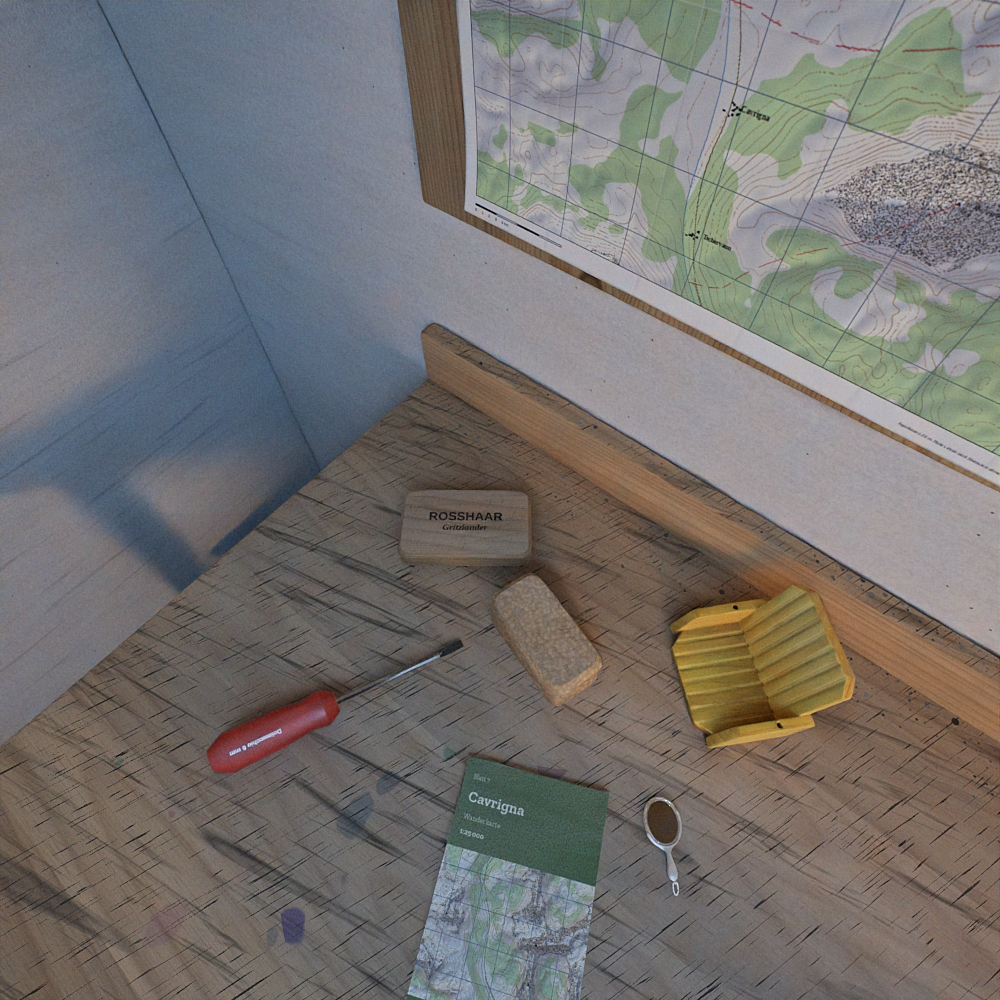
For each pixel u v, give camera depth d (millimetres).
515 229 451
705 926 426
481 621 545
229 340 1004
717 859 447
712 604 551
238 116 625
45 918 434
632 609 549
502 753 487
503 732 495
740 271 361
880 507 435
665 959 417
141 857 451
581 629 540
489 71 377
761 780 474
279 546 586
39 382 804
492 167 429
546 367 580
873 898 435
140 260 819
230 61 571
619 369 515
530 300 528
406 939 424
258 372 1091
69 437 877
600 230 406
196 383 998
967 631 461
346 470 631
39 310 757
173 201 811
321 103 528
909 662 489
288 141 598
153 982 414
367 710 505
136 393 922
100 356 848
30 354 777
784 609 482
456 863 443
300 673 522
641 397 521
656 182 358
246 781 477
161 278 856
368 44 449
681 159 338
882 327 329
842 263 320
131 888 442
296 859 449
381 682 504
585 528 593
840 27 257
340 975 414
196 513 1159
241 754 457
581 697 509
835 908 432
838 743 488
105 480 962
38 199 696
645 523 596
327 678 519
